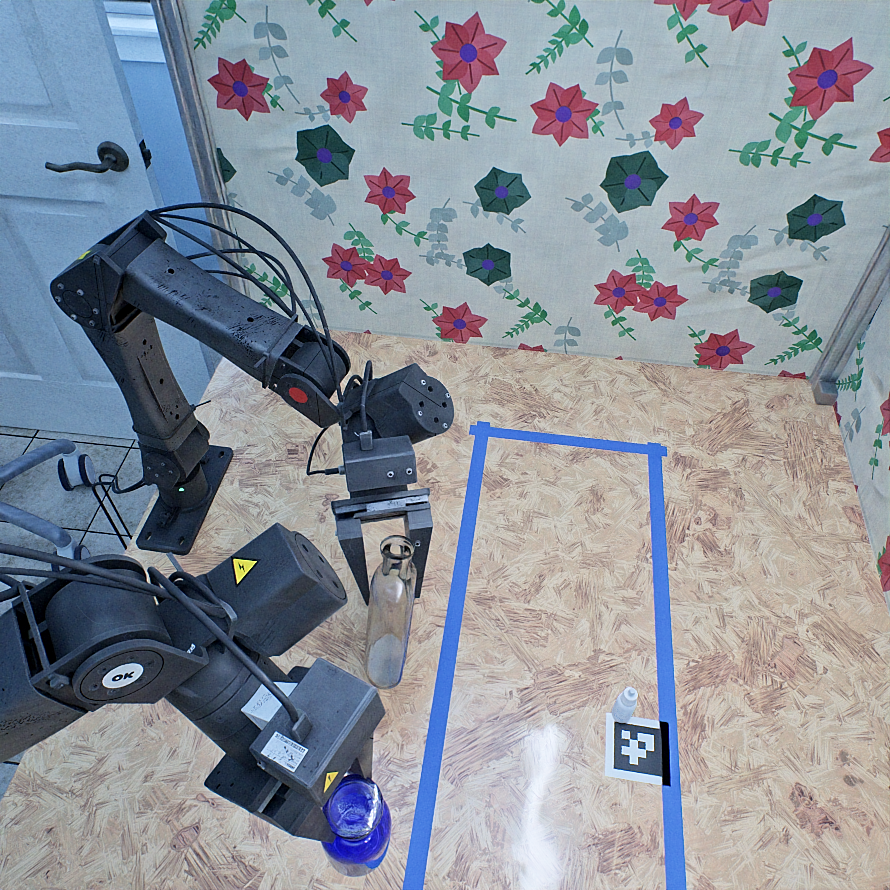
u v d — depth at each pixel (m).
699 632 0.962
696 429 1.192
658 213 1.081
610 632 0.960
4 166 1.640
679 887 0.774
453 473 1.127
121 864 0.780
